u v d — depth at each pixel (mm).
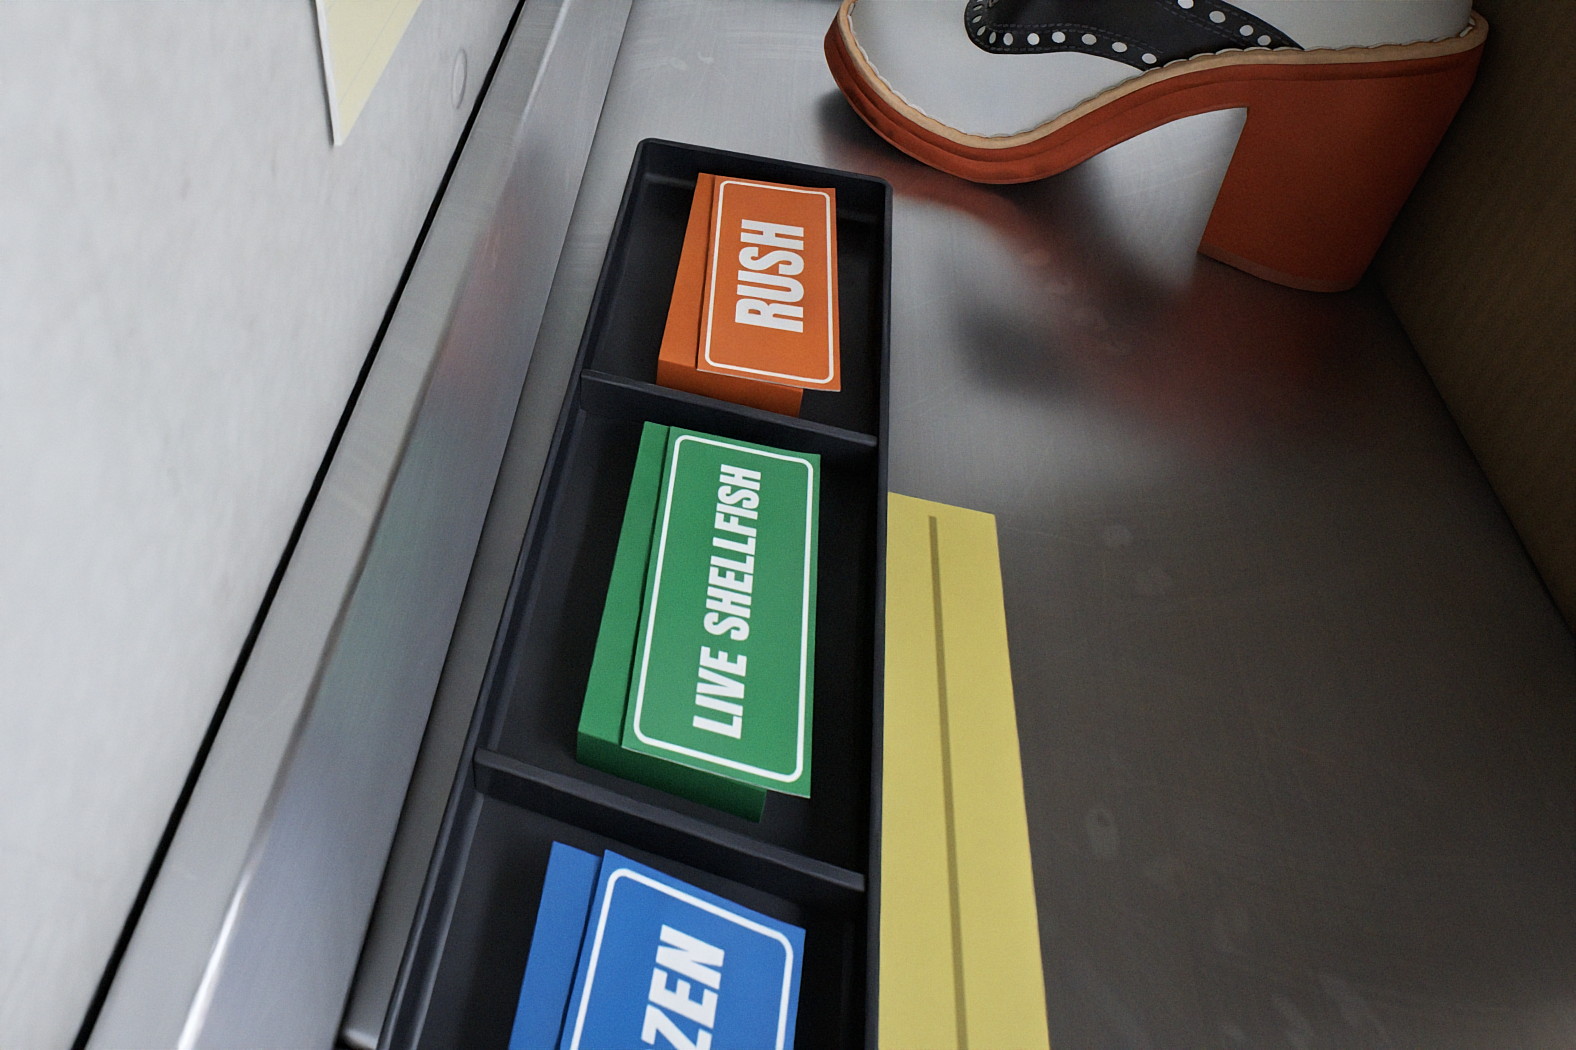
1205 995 262
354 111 248
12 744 154
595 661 306
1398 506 357
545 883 266
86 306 160
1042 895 278
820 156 499
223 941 186
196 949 184
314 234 243
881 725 288
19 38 138
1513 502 348
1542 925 270
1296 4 384
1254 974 264
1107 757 302
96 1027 177
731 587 320
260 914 199
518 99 361
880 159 496
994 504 362
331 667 223
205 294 196
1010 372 403
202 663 212
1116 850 285
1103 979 265
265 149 213
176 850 196
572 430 382
